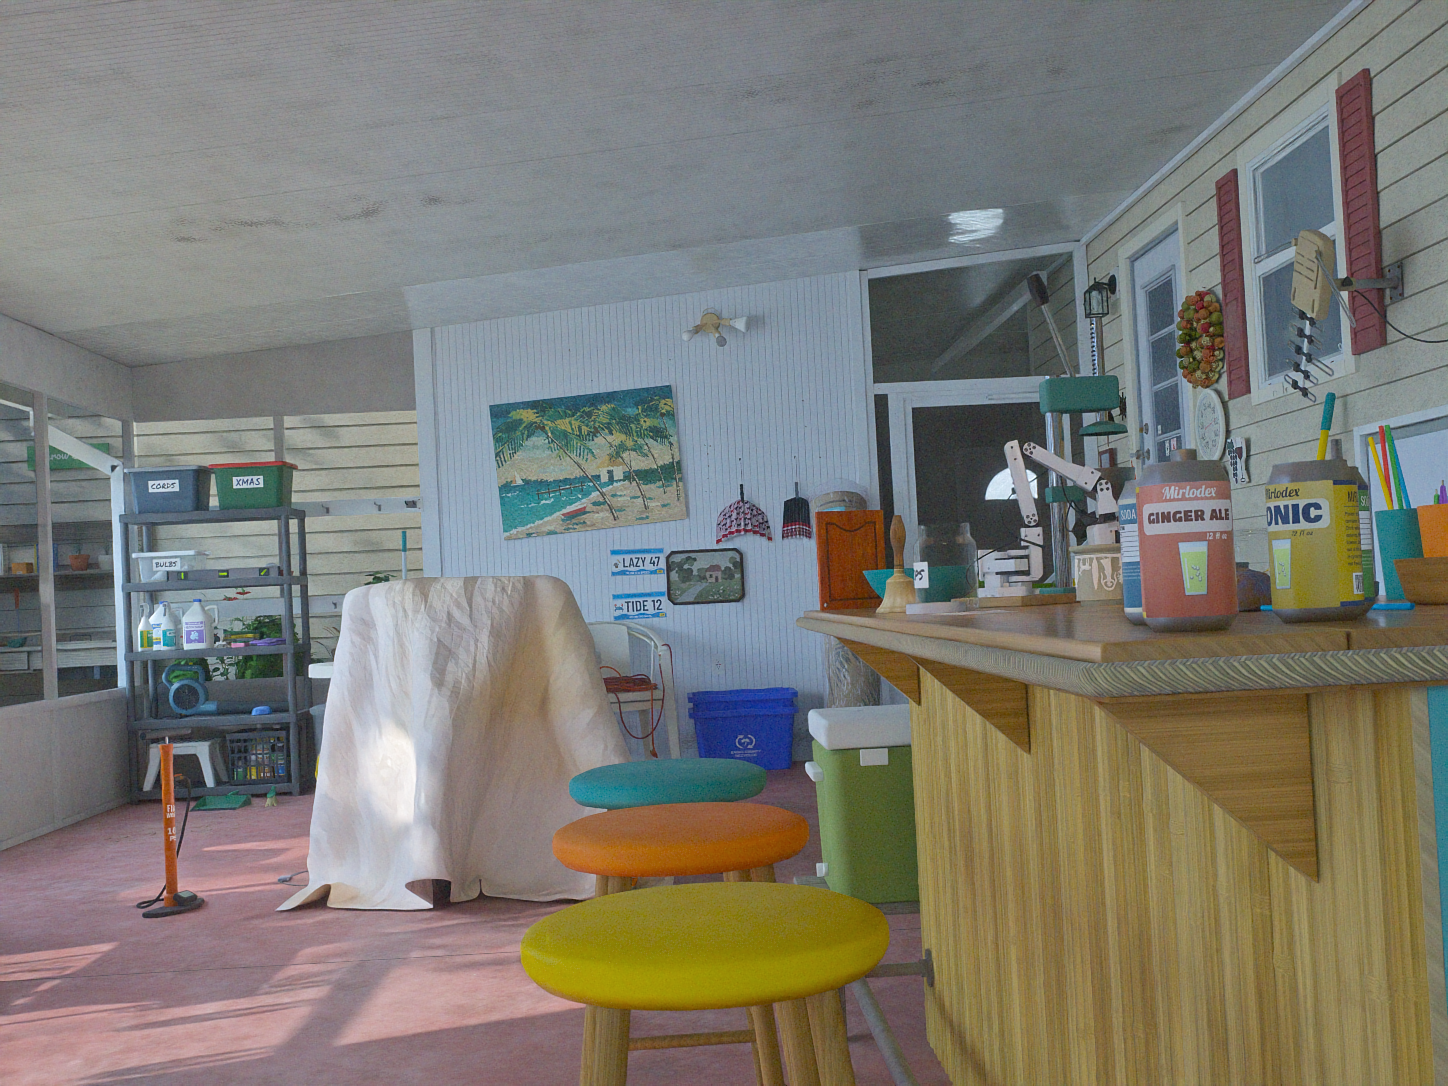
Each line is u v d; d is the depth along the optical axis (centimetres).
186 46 427.5
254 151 524.8
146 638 825.0
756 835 195.9
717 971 128.9
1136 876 164.7
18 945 467.5
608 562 870.7
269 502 829.8
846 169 658.2
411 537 956.1
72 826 740.1
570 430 869.9
